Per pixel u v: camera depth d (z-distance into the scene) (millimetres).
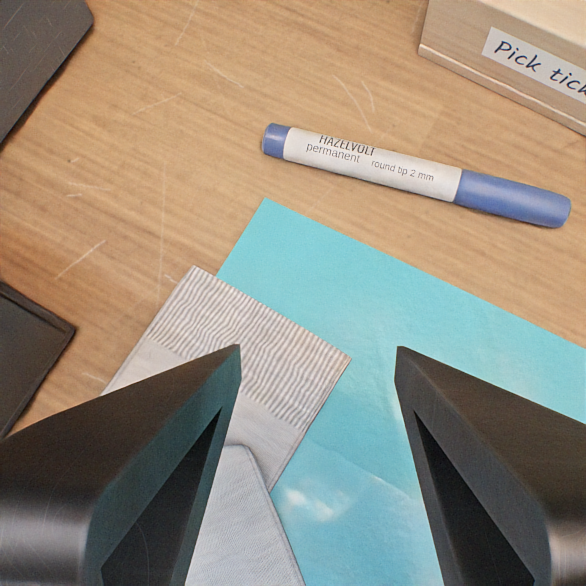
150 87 303
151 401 103
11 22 261
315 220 279
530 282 266
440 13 271
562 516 69
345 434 247
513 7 249
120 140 295
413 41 306
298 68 303
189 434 107
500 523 82
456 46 283
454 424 100
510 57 269
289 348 258
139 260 276
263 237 276
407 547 235
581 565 67
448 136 289
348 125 293
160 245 278
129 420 94
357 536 237
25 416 257
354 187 283
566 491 72
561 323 260
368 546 236
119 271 275
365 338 260
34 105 303
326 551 236
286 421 247
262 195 283
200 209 283
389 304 264
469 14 262
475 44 275
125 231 281
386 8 312
